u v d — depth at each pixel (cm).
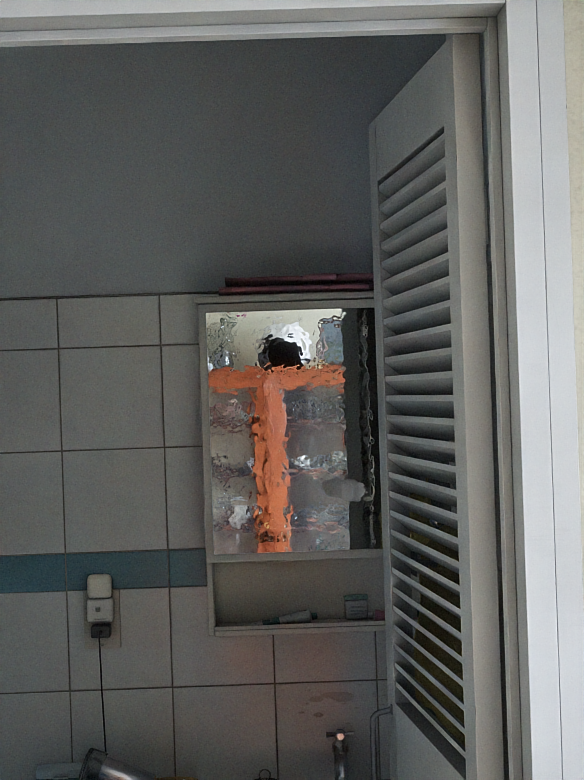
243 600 390.8
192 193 392.0
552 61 222.5
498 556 328.1
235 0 221.8
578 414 223.0
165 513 391.2
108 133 391.7
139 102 391.8
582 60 223.0
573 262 223.0
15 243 391.3
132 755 391.0
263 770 391.5
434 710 334.7
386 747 391.9
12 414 390.5
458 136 238.6
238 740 391.4
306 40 392.5
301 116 392.4
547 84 222.5
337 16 227.3
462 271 238.6
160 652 391.1
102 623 387.5
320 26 230.0
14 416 390.5
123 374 390.9
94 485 390.8
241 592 390.8
